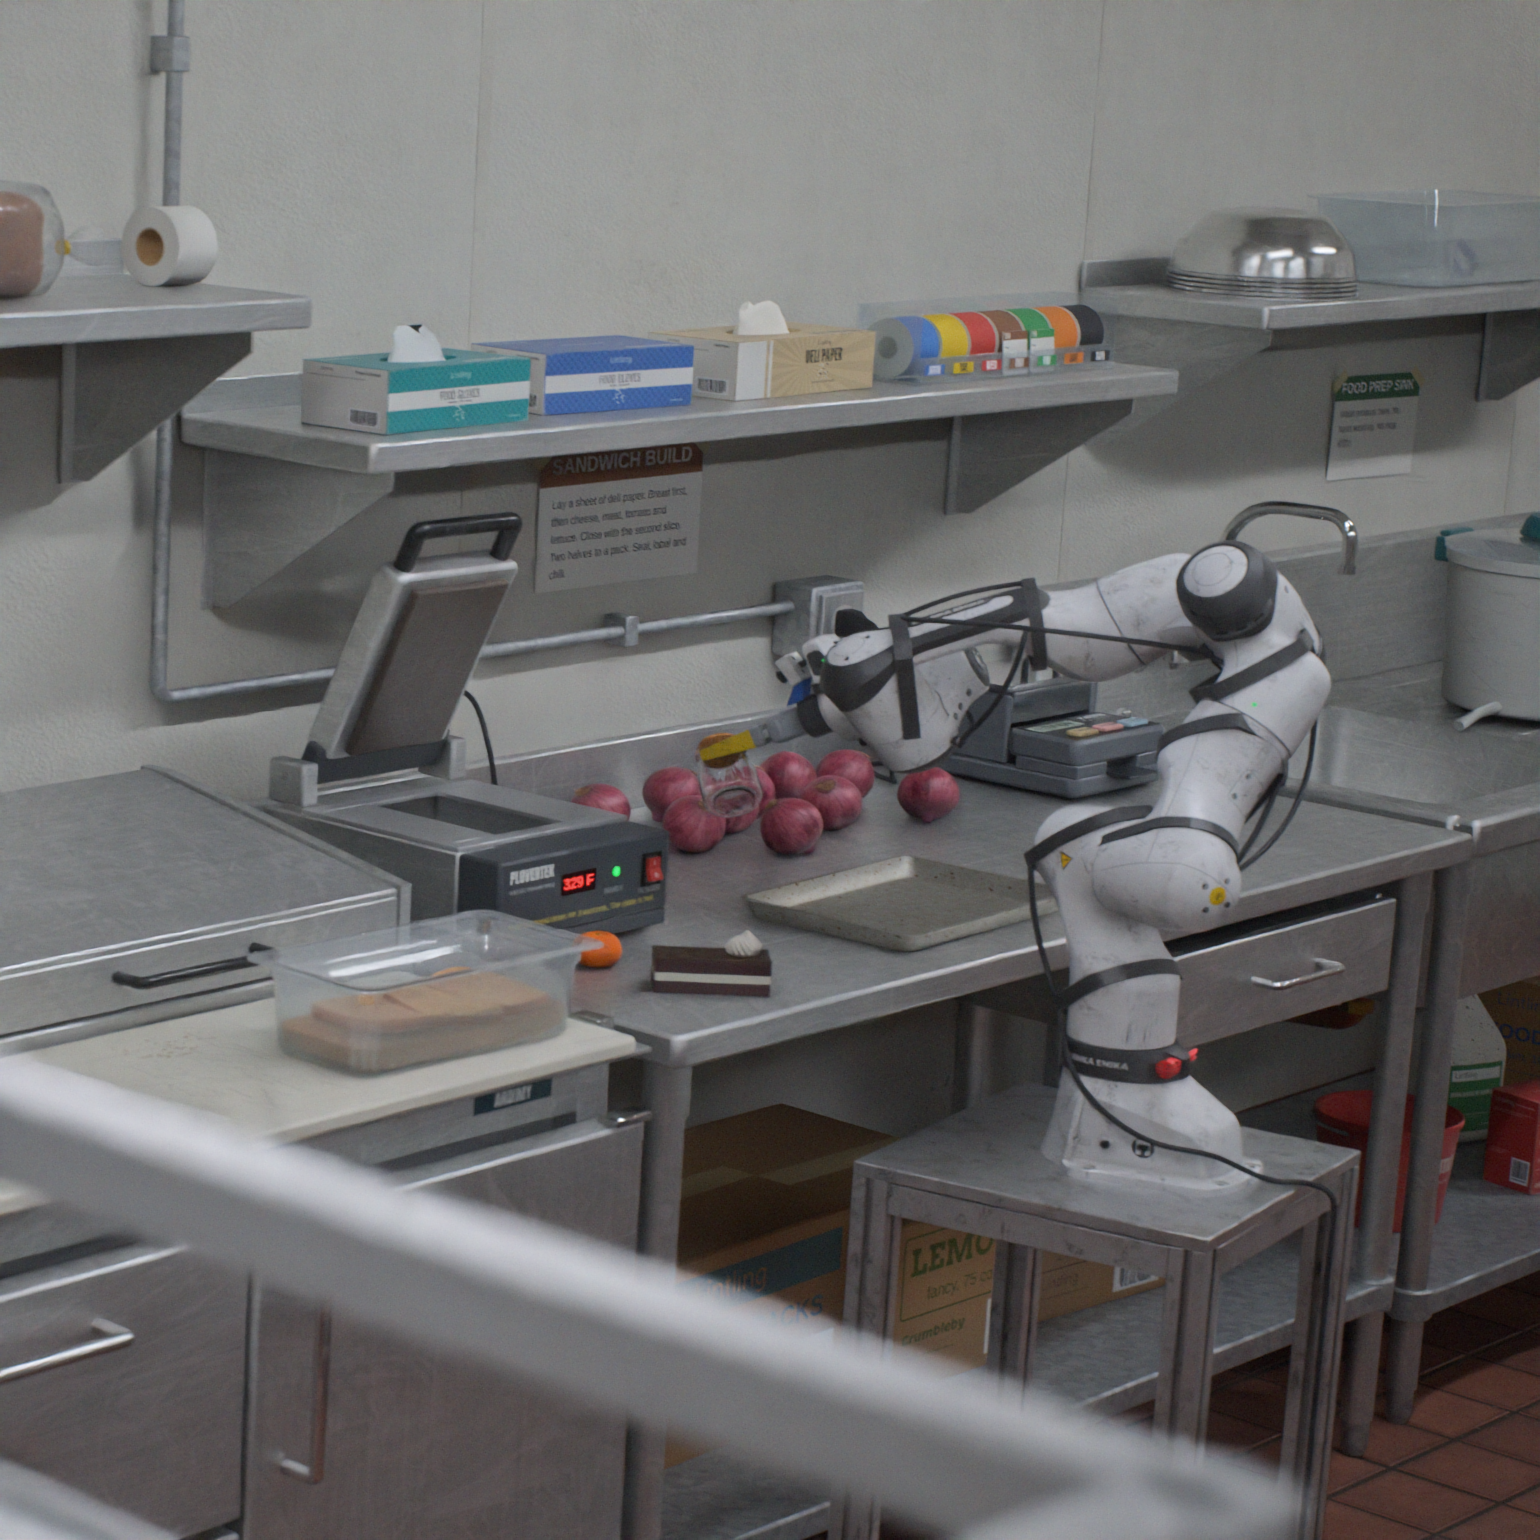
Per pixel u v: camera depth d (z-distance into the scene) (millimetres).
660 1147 4045
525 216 4719
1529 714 5733
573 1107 3937
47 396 4253
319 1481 3630
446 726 4495
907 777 4972
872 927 4333
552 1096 3912
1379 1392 5439
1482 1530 4966
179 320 3953
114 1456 3502
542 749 4882
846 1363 808
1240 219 5458
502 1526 3901
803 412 4670
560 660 4916
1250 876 4740
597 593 4940
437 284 4637
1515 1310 5787
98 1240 3555
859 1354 813
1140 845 4020
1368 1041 6493
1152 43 5539
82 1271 3443
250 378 4440
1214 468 5852
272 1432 3641
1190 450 5799
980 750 5205
